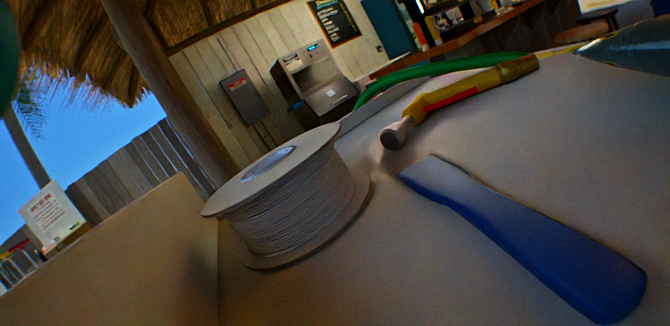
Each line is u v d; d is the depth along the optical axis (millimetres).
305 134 288
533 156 152
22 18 920
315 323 129
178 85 1200
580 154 127
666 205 70
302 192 194
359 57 3930
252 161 3389
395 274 133
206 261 230
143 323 93
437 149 239
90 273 82
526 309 79
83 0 1391
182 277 162
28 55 1062
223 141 3189
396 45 3765
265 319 149
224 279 224
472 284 103
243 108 3146
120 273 102
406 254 142
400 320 106
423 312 104
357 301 129
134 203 164
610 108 141
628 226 77
